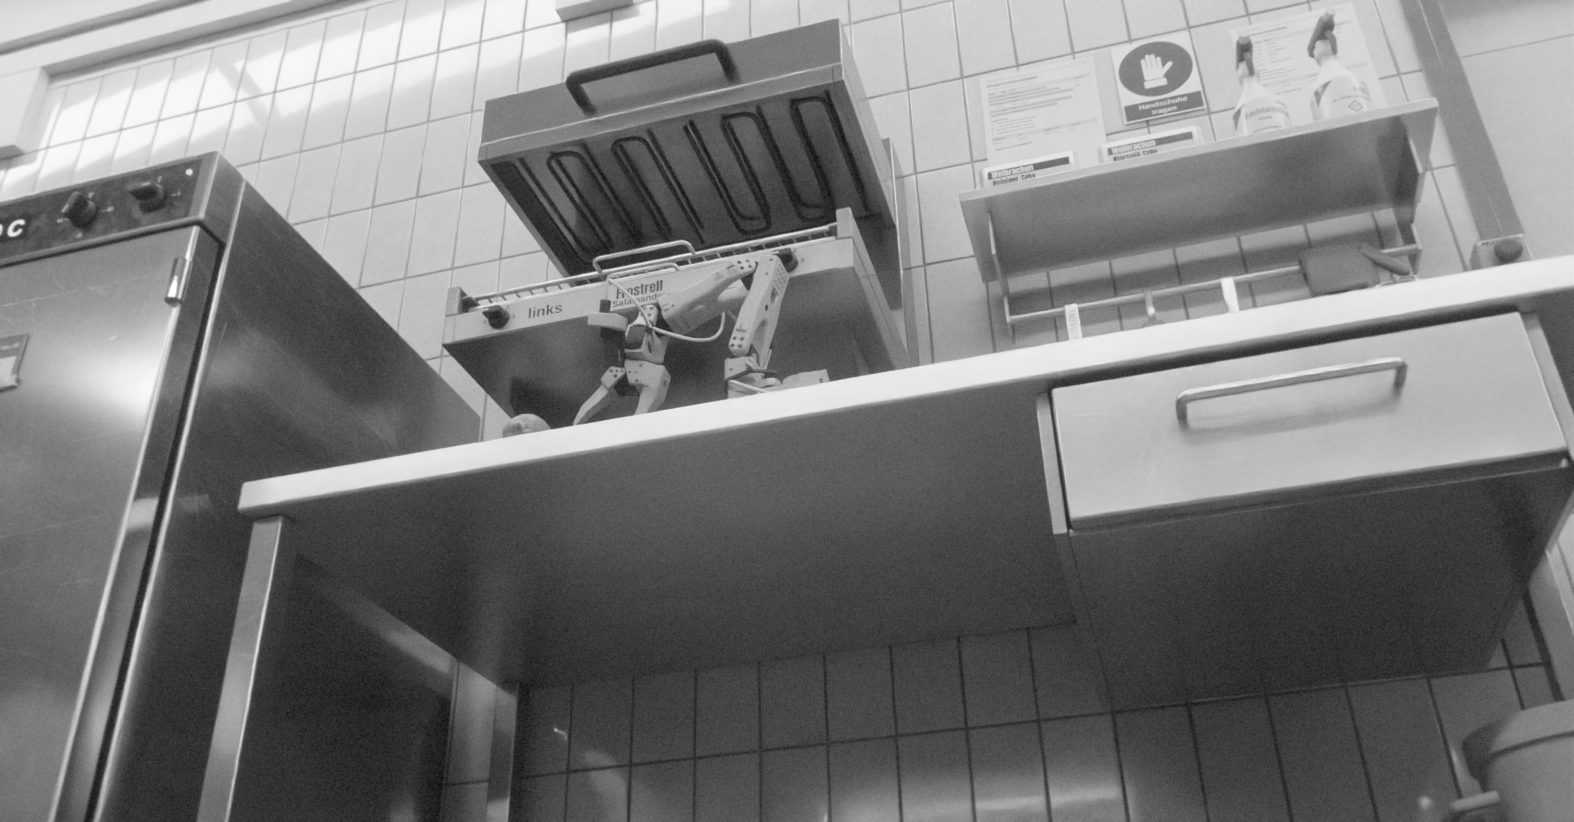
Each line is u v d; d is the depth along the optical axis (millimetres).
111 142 3157
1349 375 1246
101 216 1728
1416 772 1745
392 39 3051
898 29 2631
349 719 1809
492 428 2436
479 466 1501
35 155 3215
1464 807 1303
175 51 3260
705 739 2037
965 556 1737
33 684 1392
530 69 2873
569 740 2100
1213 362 1331
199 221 1677
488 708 2164
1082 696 1911
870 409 1405
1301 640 1584
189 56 3235
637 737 2069
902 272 2220
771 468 1512
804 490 1562
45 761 1341
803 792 1956
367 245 2753
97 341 1617
